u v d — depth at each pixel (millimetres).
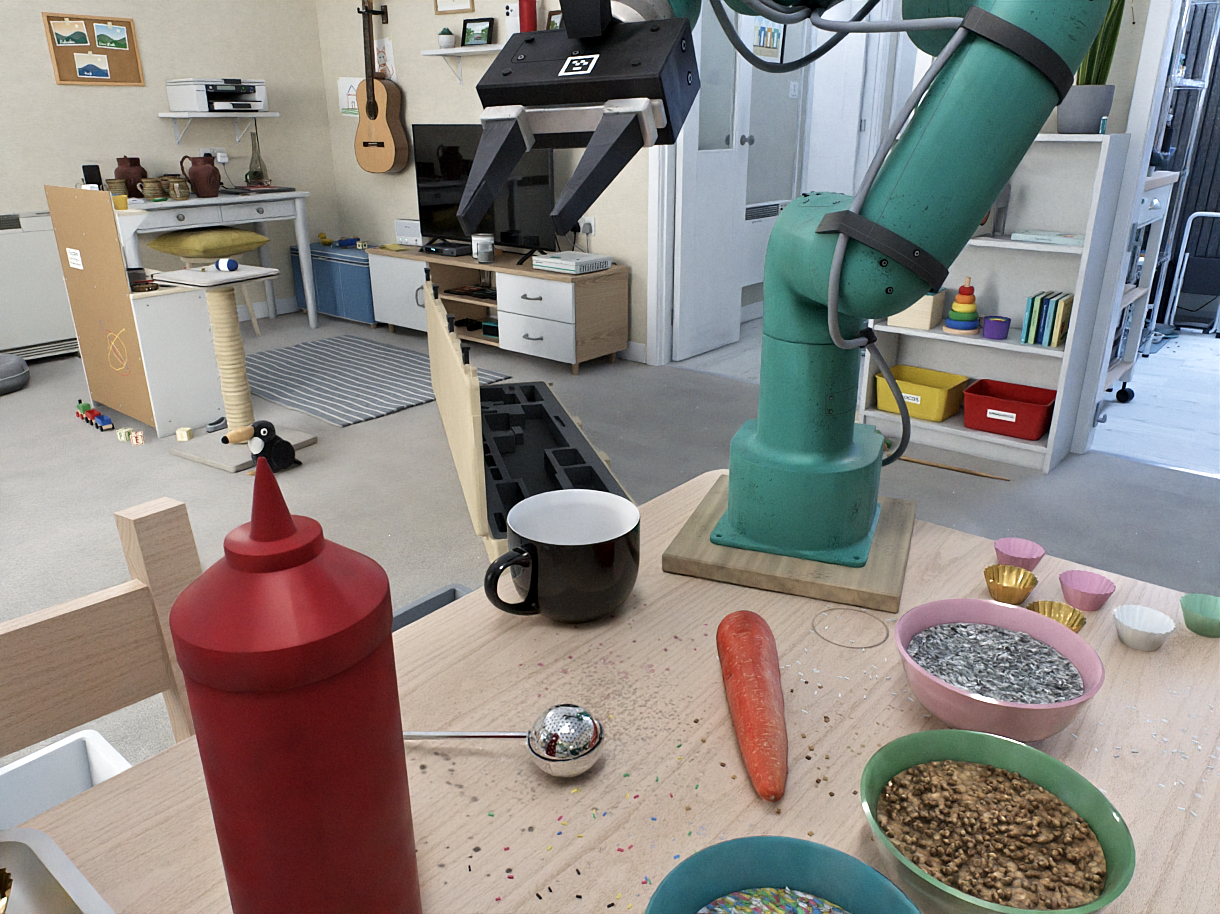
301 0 5028
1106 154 2556
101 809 488
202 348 3330
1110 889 370
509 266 4113
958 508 2663
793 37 4823
